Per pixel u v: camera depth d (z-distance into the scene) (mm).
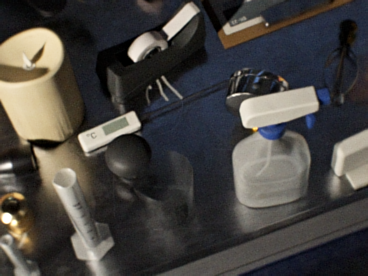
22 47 1209
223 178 1248
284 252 1205
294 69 1316
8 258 1217
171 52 1297
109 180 1257
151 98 1310
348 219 1183
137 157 1212
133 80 1277
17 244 1225
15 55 1205
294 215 1133
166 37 1297
